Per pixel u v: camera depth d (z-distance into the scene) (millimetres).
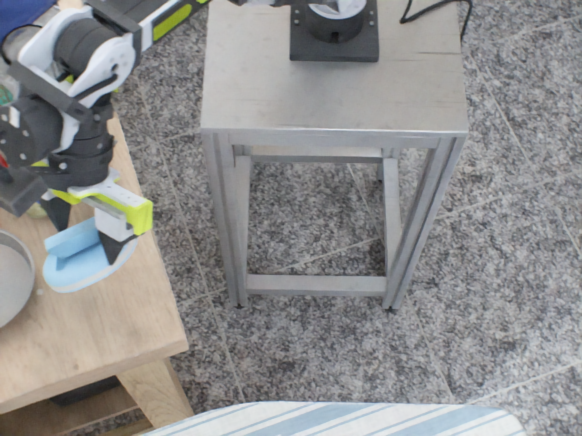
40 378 1003
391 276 1787
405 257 1660
